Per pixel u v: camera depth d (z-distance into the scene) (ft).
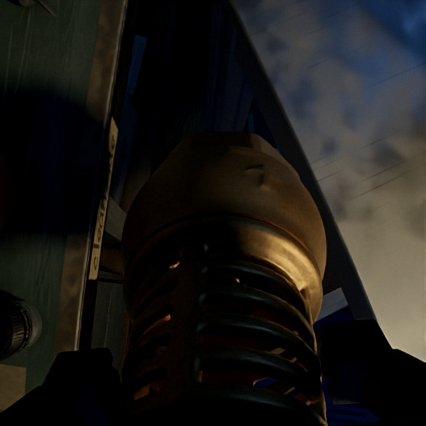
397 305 1.024
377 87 0.936
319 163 0.956
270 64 0.912
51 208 0.828
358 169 0.965
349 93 0.934
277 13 0.894
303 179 1.047
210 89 1.424
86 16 0.772
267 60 0.910
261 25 0.896
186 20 3.051
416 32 0.921
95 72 0.792
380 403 0.337
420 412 0.261
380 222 0.988
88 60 0.786
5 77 0.779
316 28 0.905
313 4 0.895
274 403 0.300
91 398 0.351
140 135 2.690
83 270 0.855
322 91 0.930
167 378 0.311
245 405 0.294
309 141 0.947
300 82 0.923
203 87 3.146
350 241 0.991
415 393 0.275
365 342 0.335
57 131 0.805
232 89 1.281
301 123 0.939
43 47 0.775
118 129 0.907
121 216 1.542
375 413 0.348
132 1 0.812
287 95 0.926
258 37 0.900
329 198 0.971
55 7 0.764
